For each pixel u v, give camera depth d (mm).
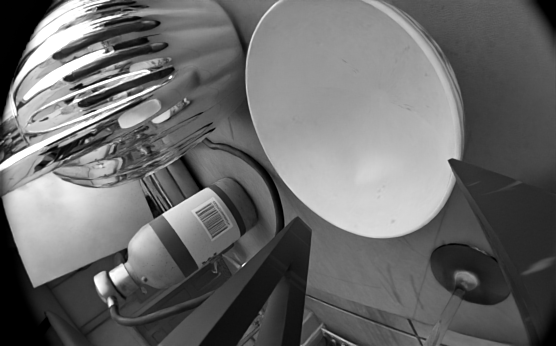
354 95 160
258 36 124
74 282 3769
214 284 5059
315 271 370
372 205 152
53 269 416
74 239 444
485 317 182
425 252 197
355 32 128
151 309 4407
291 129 176
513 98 108
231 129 335
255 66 142
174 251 335
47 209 424
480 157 133
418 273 215
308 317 2880
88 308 3808
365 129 166
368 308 1907
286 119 173
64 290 3665
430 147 129
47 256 414
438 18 114
